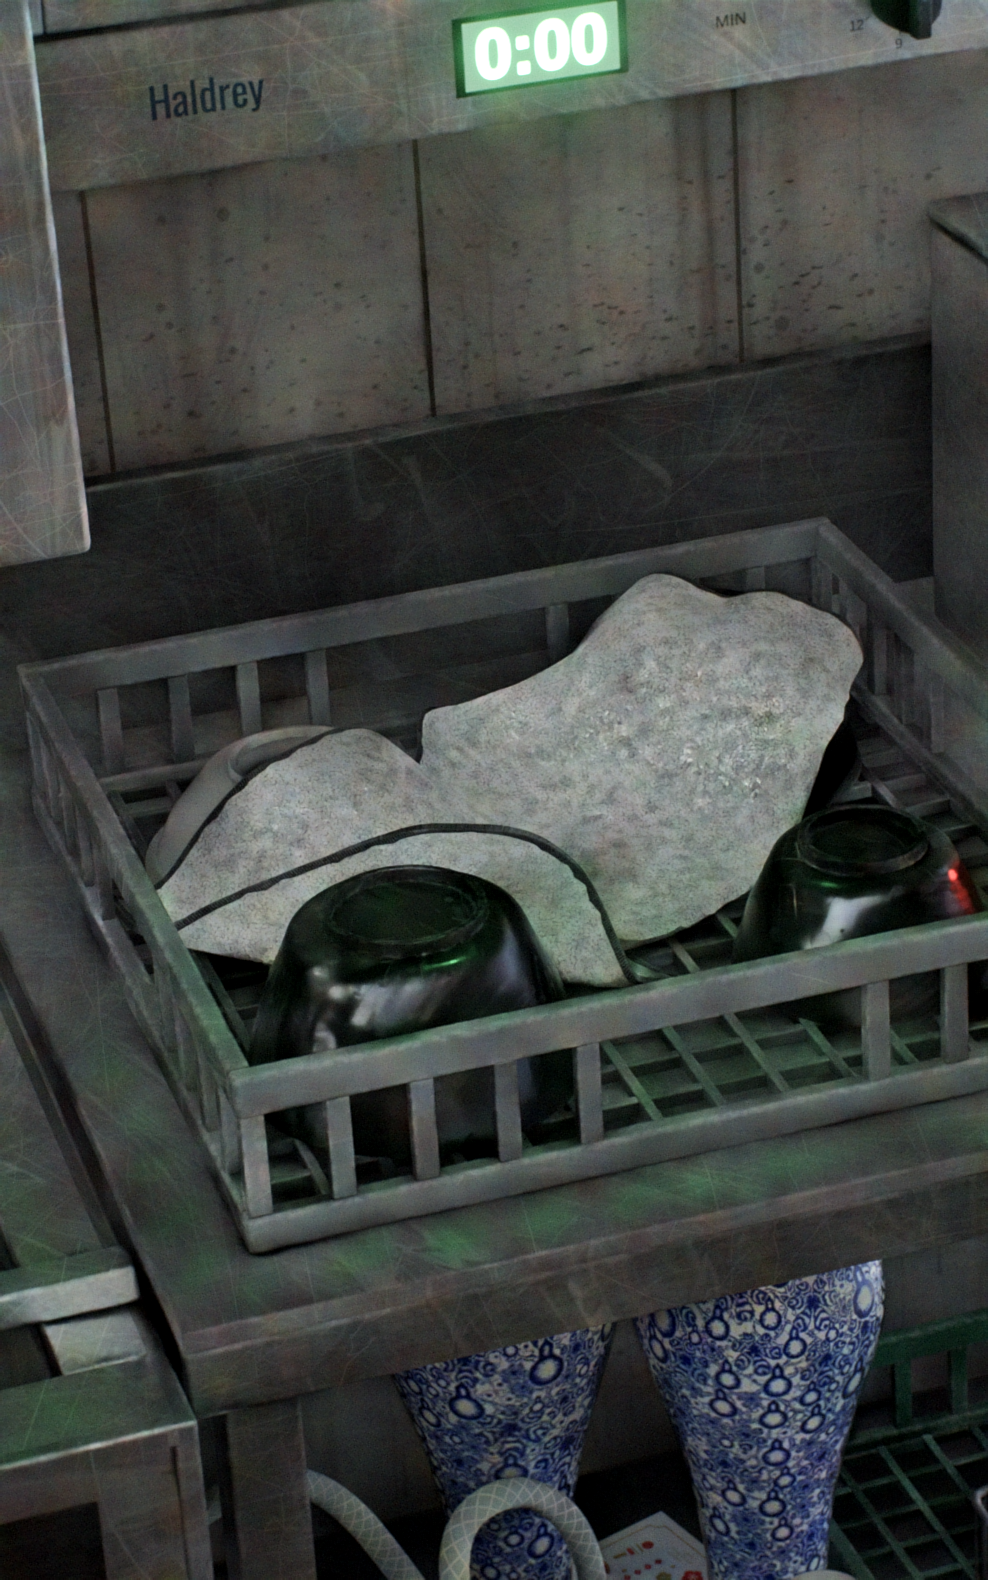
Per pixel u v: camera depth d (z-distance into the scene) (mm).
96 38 1908
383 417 2423
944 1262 2829
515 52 1972
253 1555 1961
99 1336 1895
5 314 1580
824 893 2041
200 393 2380
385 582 2447
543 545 2470
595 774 2251
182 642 2310
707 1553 2374
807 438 2494
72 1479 1822
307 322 2382
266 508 2402
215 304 2359
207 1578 1869
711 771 2205
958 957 1962
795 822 2200
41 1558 1833
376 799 2194
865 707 2371
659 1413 2809
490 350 2426
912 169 2460
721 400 2465
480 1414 2282
